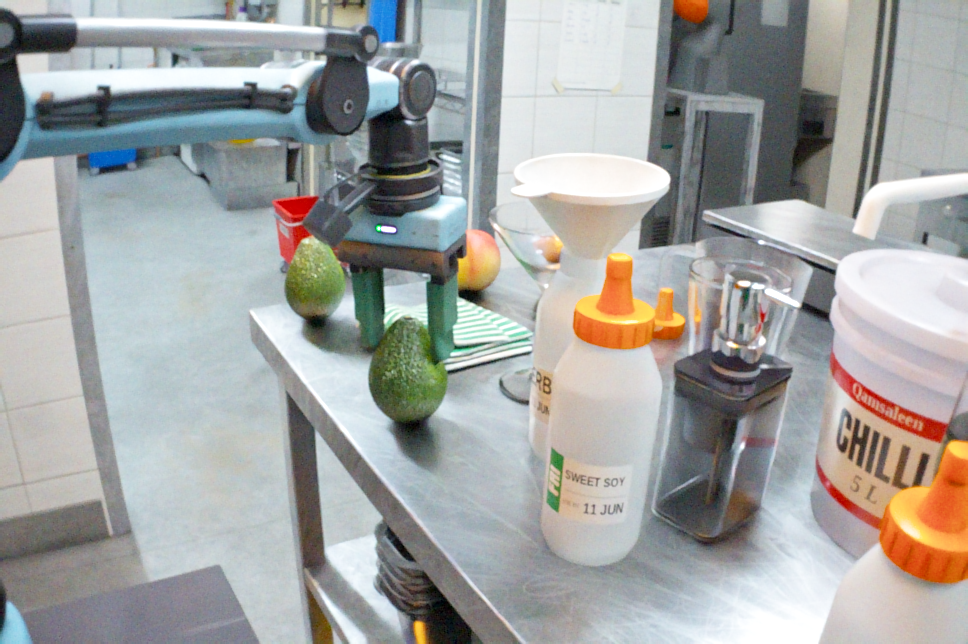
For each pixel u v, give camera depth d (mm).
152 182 5368
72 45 325
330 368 830
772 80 3856
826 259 1009
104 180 5443
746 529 614
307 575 1078
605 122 2256
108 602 663
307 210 3745
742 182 3289
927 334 482
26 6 1373
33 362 1662
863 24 2927
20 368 1648
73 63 5499
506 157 2134
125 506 1912
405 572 876
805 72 4511
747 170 3248
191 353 2922
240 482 2200
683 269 1180
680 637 504
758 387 556
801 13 3796
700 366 583
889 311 505
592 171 661
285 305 978
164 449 2317
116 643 619
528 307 1010
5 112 318
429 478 661
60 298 1650
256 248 4067
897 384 514
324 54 474
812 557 581
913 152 2874
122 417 2464
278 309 966
